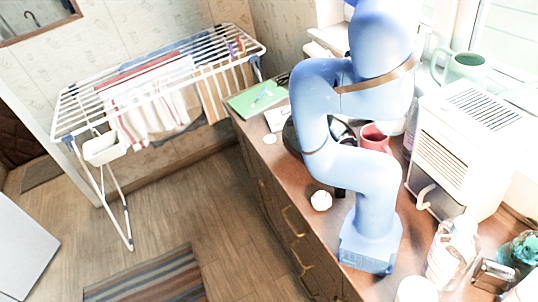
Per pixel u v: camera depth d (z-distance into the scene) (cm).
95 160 133.5
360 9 34.3
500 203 73.7
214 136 233.2
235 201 203.5
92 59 165.5
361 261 67.0
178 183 224.3
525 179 68.0
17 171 275.3
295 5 134.7
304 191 89.3
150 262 180.3
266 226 185.8
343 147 58.8
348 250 66.1
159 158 222.9
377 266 65.3
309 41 138.4
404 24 31.9
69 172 195.7
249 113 118.2
